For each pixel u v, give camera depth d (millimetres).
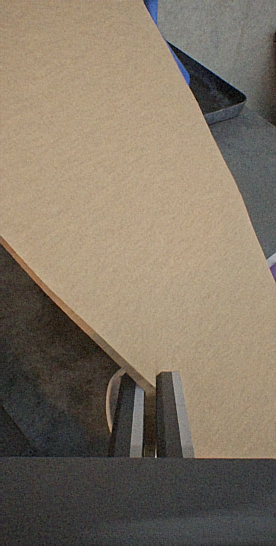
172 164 160
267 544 56
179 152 164
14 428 178
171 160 160
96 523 59
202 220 167
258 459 72
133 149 147
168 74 169
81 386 194
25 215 113
